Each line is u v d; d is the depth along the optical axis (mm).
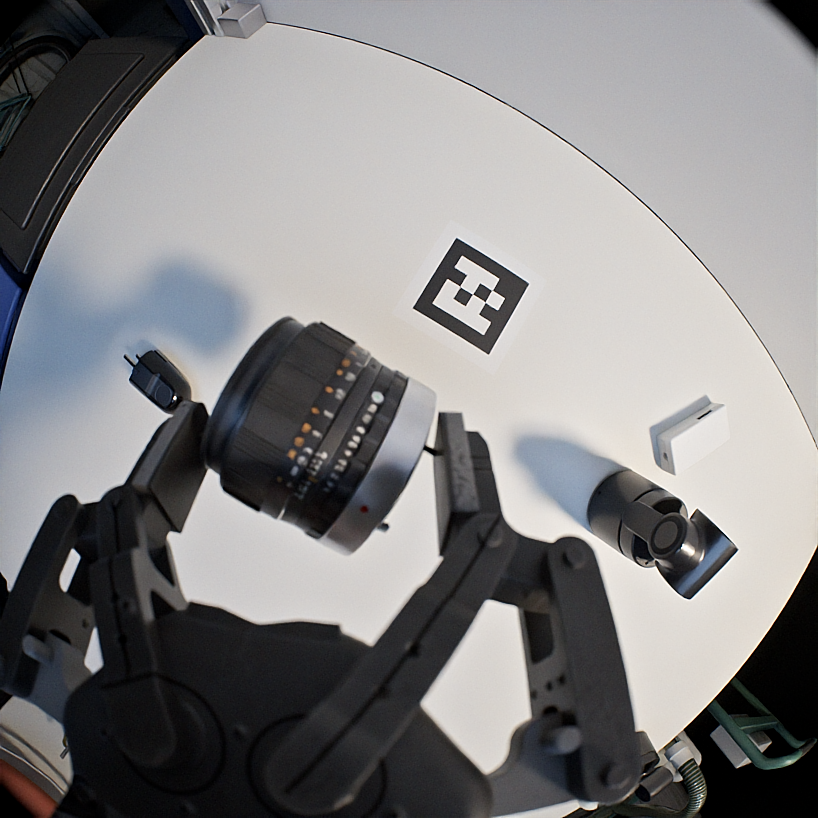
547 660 60
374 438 94
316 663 52
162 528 84
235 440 87
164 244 265
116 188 253
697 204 218
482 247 274
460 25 181
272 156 259
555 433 292
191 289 271
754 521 314
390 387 103
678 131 166
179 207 261
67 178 298
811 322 195
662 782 233
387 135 260
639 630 322
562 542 72
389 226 270
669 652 331
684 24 76
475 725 330
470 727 330
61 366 272
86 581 69
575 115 224
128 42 264
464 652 314
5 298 312
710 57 86
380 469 93
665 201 246
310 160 261
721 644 339
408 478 102
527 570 72
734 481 306
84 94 264
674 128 166
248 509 292
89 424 280
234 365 279
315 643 55
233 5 195
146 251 264
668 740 369
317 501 94
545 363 285
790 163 103
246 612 304
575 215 272
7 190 274
